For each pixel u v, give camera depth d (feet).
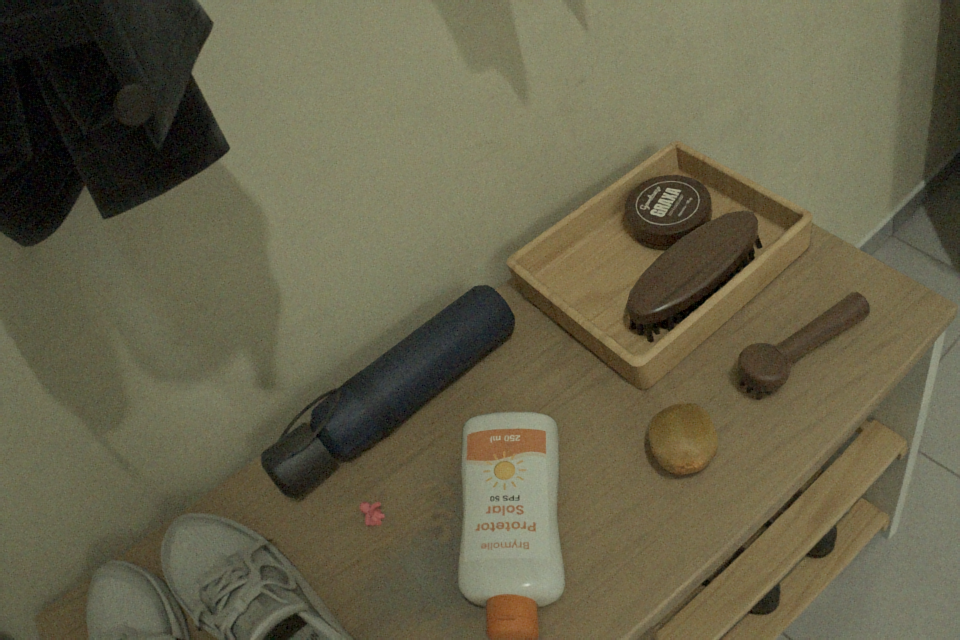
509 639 1.441
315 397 2.028
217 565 1.438
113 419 1.536
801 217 2.310
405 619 1.527
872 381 1.994
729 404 1.976
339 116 1.793
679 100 2.700
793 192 3.499
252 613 1.252
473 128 2.117
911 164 4.326
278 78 1.633
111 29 0.840
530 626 1.442
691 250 2.202
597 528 1.722
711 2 2.619
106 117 1.045
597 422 1.955
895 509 2.889
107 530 1.579
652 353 1.960
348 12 1.707
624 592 1.593
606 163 2.562
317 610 1.450
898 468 2.709
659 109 2.645
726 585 2.213
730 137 2.996
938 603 2.823
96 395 1.484
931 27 3.860
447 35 1.939
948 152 4.669
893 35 3.605
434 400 2.021
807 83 3.234
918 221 4.526
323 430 1.776
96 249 1.402
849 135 3.667
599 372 2.077
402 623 1.520
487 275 2.365
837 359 2.058
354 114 1.823
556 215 2.487
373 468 1.852
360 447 1.827
